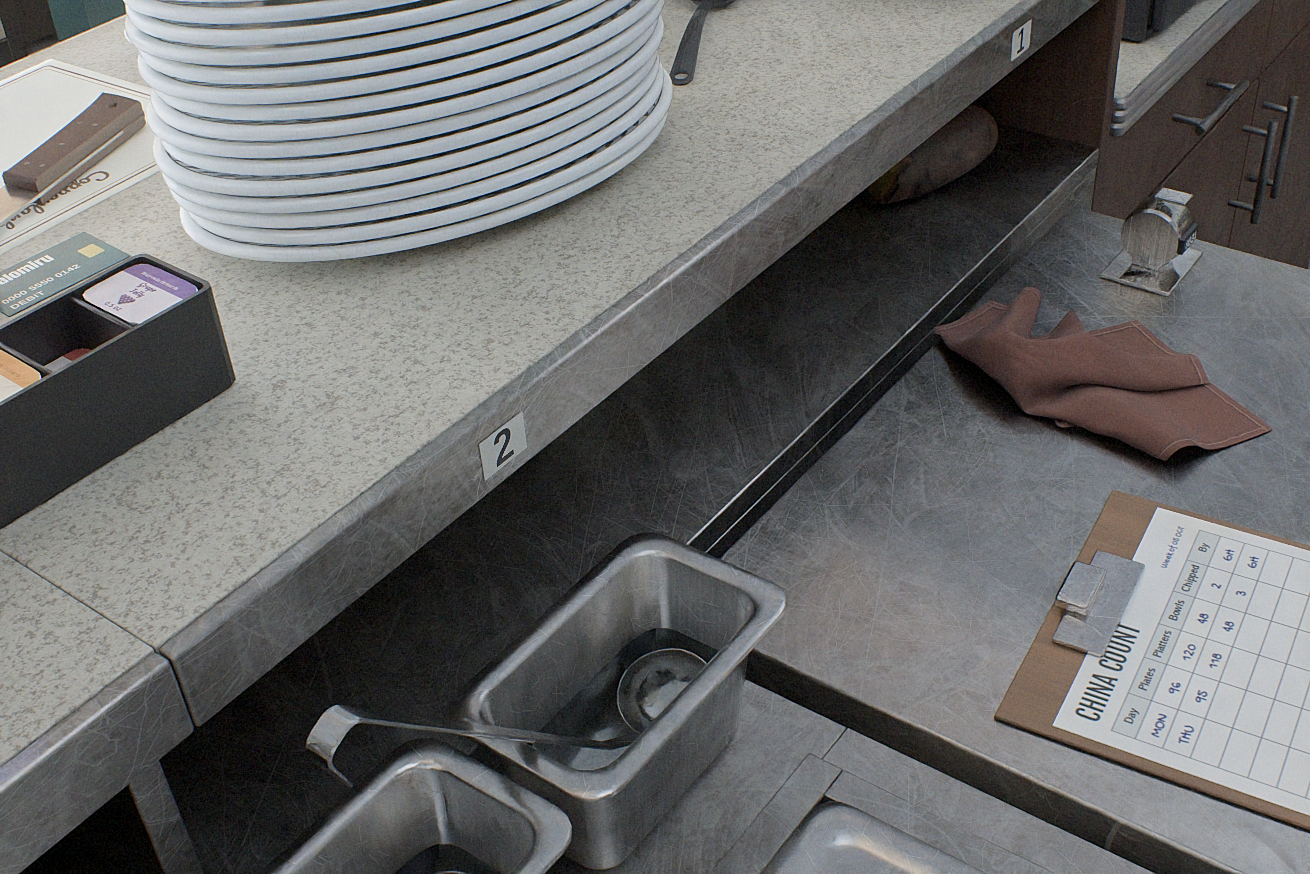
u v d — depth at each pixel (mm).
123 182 1002
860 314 1205
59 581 677
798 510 1014
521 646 783
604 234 905
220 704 667
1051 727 843
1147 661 878
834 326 1193
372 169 845
